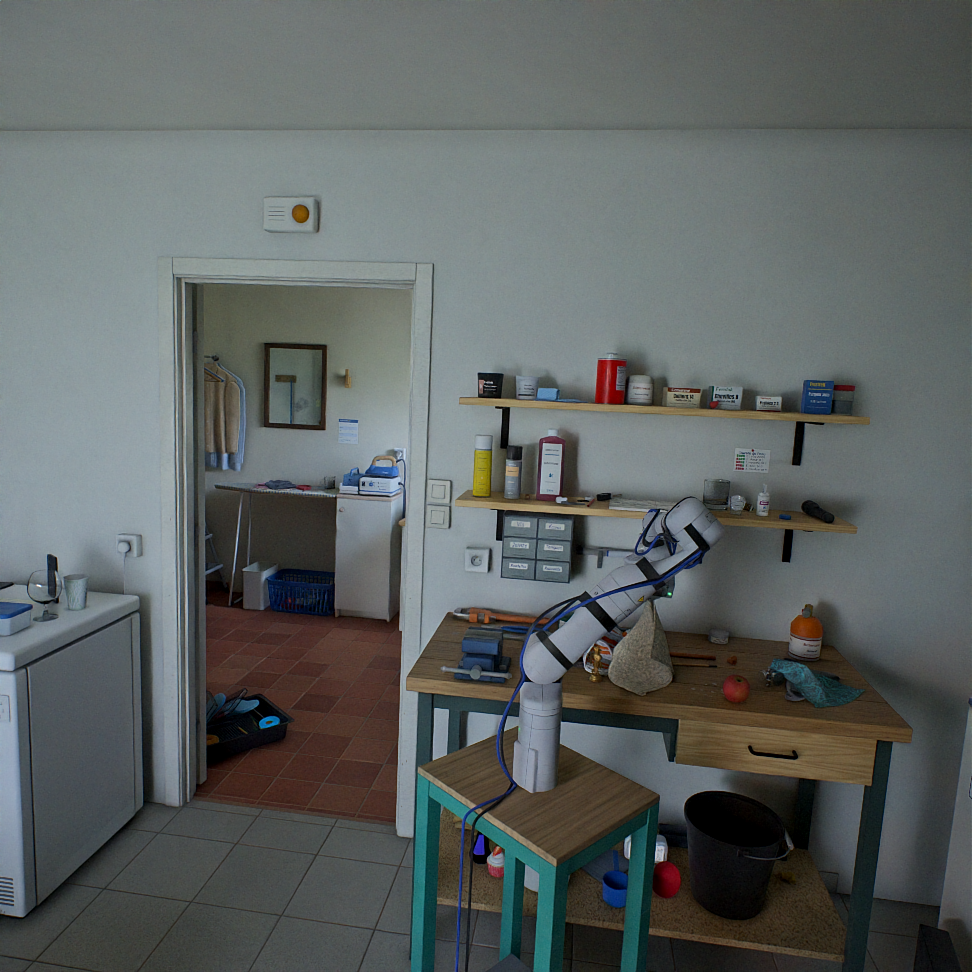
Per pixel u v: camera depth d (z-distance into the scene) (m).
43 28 1.774
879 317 2.240
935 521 2.292
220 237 2.504
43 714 2.187
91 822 2.444
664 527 1.610
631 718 1.936
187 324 2.610
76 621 2.334
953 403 2.241
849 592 2.357
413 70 1.916
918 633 2.342
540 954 1.368
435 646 2.209
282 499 5.466
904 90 1.899
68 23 1.743
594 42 1.716
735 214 2.261
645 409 2.151
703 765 1.906
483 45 1.757
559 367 2.397
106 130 2.512
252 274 2.492
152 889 2.353
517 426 2.441
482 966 2.102
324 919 2.257
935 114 2.046
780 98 1.986
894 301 2.228
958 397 2.237
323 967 2.073
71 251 2.588
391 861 2.544
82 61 1.955
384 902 2.343
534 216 2.347
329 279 2.466
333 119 2.304
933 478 2.277
